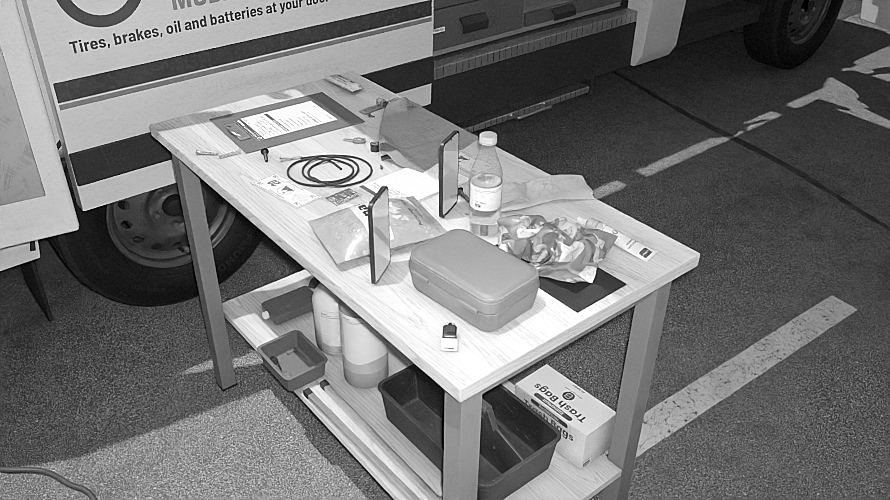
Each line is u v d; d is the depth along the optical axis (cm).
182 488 211.6
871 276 297.0
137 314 272.9
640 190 349.5
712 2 425.6
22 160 192.8
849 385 247.7
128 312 273.7
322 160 181.3
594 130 400.3
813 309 279.8
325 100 211.0
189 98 234.3
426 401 197.6
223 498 209.1
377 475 180.5
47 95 214.9
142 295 263.8
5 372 248.1
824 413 237.5
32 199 199.3
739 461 221.6
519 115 343.9
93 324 268.1
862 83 457.3
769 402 241.1
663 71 469.4
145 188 239.4
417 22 275.3
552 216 163.5
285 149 187.4
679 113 419.1
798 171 366.2
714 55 493.1
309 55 253.7
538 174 178.6
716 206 338.7
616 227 160.2
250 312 229.4
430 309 137.2
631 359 167.4
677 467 219.6
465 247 139.9
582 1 345.9
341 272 146.1
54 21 201.8
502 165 182.0
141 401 238.3
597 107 424.3
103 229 246.2
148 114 228.6
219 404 237.6
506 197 167.8
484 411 175.4
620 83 452.9
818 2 460.3
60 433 227.3
